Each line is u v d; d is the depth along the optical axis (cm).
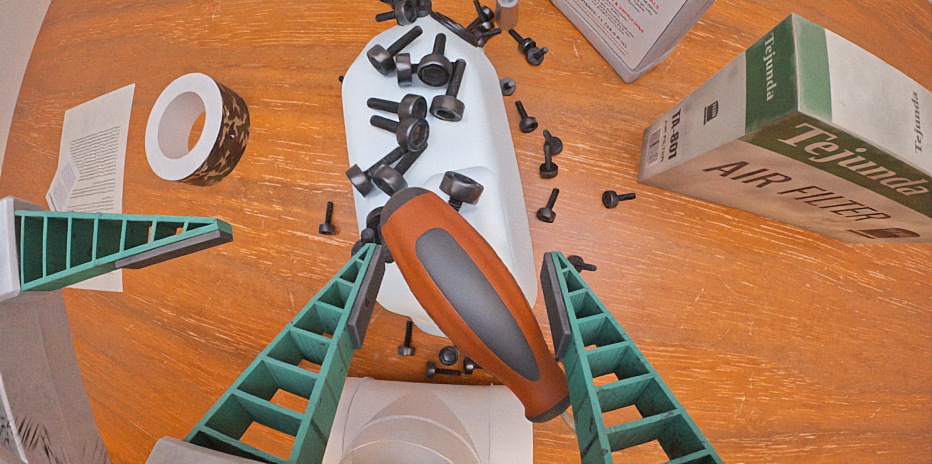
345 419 23.9
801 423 28.8
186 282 35.0
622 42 27.4
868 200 16.9
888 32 28.5
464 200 13.4
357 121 18.2
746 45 30.7
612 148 31.7
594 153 31.8
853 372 28.3
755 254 30.2
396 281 17.8
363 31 34.1
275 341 7.1
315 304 8.2
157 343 35.3
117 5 38.3
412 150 16.4
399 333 32.8
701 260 30.7
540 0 32.6
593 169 31.8
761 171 19.4
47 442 5.7
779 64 12.8
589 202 31.8
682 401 30.4
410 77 16.7
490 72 21.8
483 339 8.5
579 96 32.1
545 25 32.5
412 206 9.3
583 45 32.2
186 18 36.5
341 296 9.3
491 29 33.0
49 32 40.5
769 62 13.6
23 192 39.3
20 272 5.9
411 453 30.3
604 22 27.5
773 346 29.6
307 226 33.9
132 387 35.6
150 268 35.6
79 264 6.8
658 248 31.1
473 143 17.6
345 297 9.2
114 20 38.2
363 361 33.0
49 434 5.9
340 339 7.4
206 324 34.7
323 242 33.7
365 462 29.4
